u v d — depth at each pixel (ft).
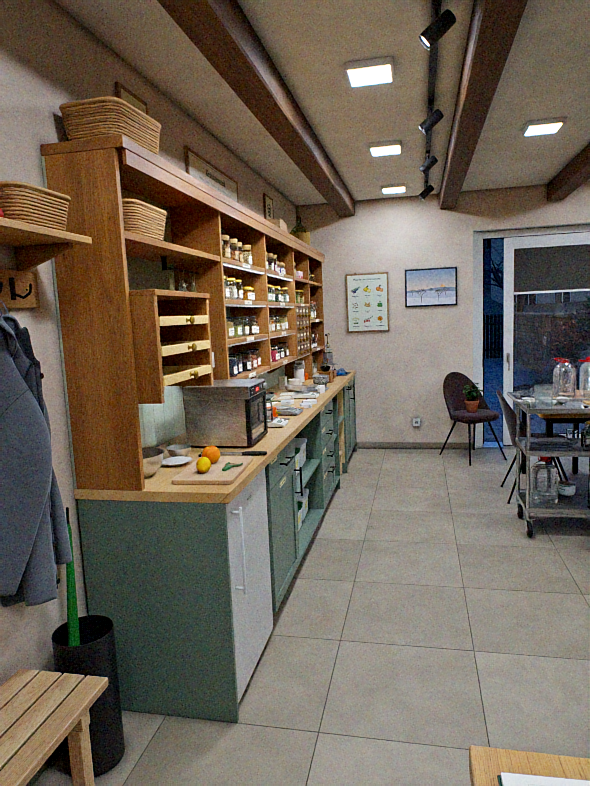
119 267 6.550
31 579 5.580
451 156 12.719
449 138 13.025
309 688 7.655
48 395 6.642
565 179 16.257
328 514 14.274
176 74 9.060
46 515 5.717
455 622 9.107
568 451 11.915
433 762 6.312
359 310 20.339
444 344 19.935
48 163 6.555
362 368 20.654
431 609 9.534
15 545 5.438
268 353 12.891
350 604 9.815
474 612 9.383
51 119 6.772
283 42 8.157
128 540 7.027
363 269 20.158
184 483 7.074
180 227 9.855
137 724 7.115
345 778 6.147
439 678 7.745
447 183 15.397
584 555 11.321
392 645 8.557
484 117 10.175
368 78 9.296
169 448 8.582
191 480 7.056
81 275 6.664
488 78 8.447
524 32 8.175
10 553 5.414
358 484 16.659
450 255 19.484
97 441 6.925
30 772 4.596
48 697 5.471
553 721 6.853
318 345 20.389
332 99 10.406
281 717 7.125
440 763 6.293
